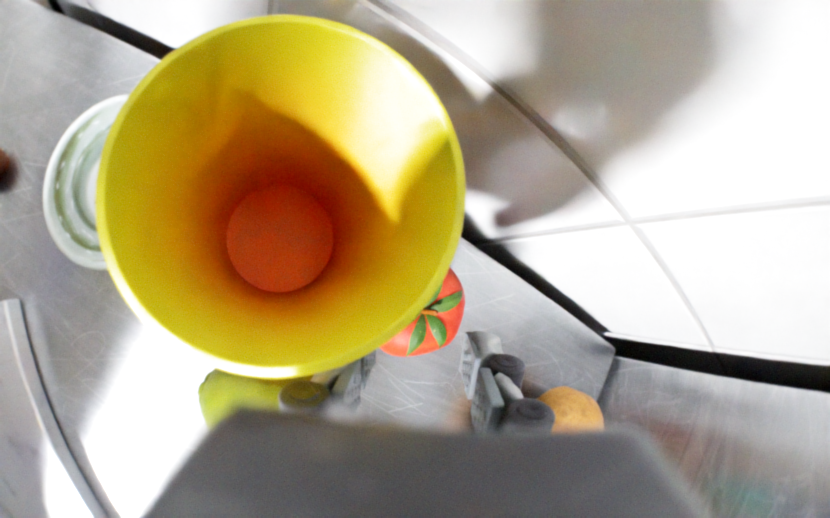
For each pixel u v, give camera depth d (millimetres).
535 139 128
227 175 121
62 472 94
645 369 268
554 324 256
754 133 60
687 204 108
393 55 67
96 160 119
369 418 194
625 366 291
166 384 145
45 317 111
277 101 90
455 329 171
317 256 180
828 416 87
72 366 118
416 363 206
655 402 241
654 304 209
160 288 59
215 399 114
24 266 103
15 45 72
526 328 243
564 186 148
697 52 53
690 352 253
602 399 295
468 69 108
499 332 233
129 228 53
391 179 103
